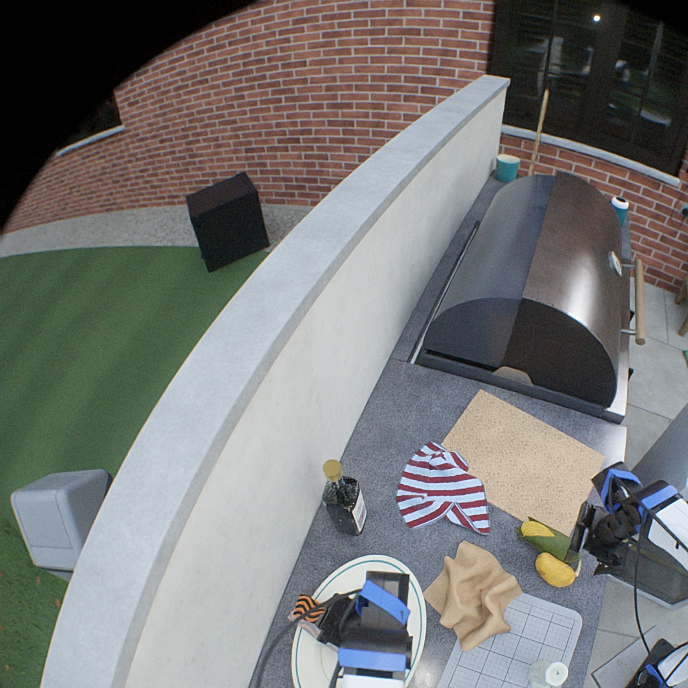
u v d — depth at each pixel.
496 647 0.860
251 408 0.586
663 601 1.740
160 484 0.460
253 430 0.609
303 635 0.831
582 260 0.998
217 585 0.605
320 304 0.691
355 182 0.777
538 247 0.984
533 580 0.931
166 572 0.465
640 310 1.128
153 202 3.197
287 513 0.820
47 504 0.991
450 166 1.116
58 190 2.988
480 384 1.158
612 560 0.771
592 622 0.890
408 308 1.225
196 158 2.703
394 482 1.021
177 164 2.763
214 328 0.574
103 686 0.342
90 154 2.559
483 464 1.048
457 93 1.166
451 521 0.979
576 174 2.284
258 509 0.692
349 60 1.860
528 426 1.102
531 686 0.823
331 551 0.940
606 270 1.054
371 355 1.043
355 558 0.936
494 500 1.008
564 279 0.938
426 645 0.860
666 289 2.786
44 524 1.013
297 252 0.656
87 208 3.289
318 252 0.656
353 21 1.573
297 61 1.875
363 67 1.905
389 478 1.025
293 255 0.652
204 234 2.381
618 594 1.810
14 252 3.277
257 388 0.564
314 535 0.954
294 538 0.889
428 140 0.902
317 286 0.632
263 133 2.461
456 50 1.705
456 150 1.109
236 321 0.580
